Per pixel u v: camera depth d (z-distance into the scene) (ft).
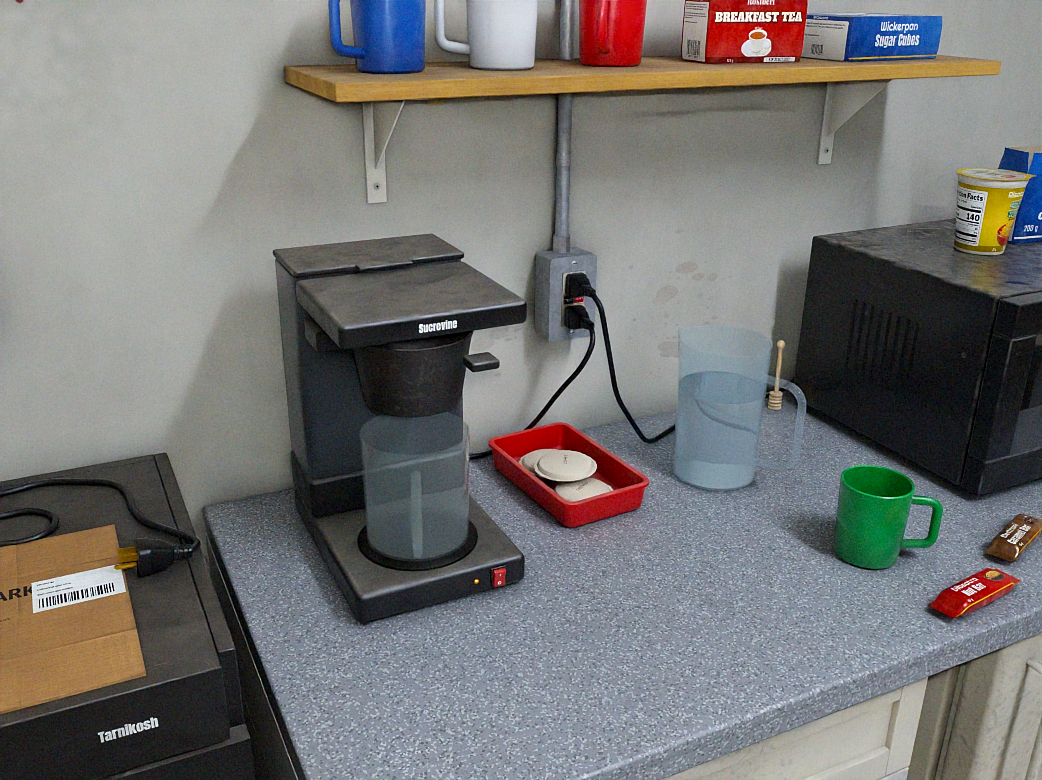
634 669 3.117
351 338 2.915
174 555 3.009
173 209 3.583
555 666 3.125
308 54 3.601
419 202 3.996
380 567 3.397
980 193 4.312
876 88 4.477
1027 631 3.464
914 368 4.290
